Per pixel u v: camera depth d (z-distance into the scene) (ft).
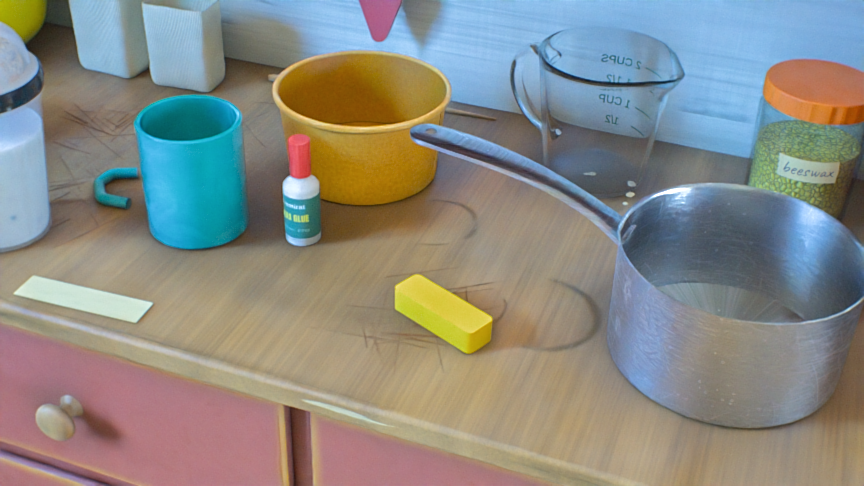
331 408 2.306
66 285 2.587
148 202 2.708
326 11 3.478
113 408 2.721
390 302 2.577
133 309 2.517
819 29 2.954
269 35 3.604
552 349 2.442
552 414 2.269
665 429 2.241
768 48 3.031
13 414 2.892
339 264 2.702
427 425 2.236
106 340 2.457
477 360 2.408
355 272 2.675
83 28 3.506
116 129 3.255
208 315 2.515
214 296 2.576
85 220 2.835
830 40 2.959
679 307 2.136
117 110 3.358
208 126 2.807
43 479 3.005
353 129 2.756
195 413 2.614
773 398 2.191
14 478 3.055
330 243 2.779
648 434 2.228
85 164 3.077
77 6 3.463
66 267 2.657
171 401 2.623
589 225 2.886
